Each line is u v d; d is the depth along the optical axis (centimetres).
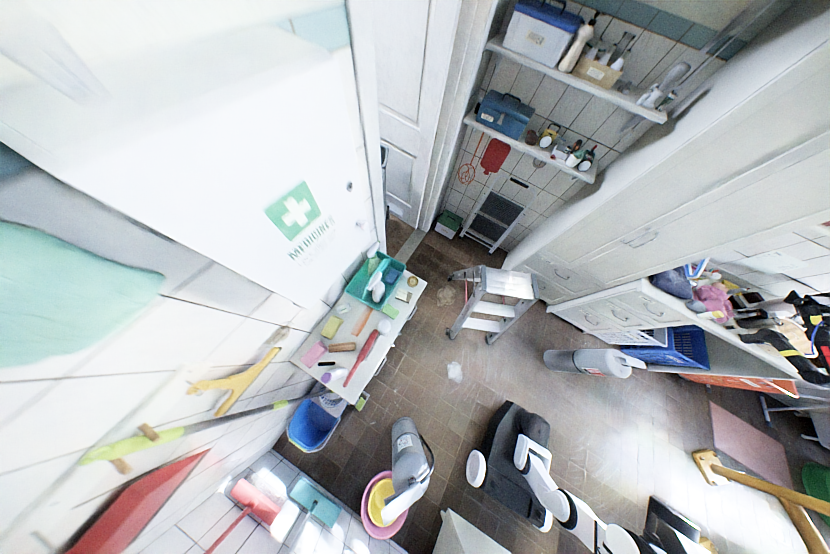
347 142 35.4
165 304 34.3
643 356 190.3
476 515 135.3
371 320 99.6
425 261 214.4
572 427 166.4
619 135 113.6
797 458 181.8
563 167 117.8
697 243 101.4
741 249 125.5
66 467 33.8
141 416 39.2
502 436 142.3
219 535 79.3
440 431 152.3
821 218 75.1
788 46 61.4
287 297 43.3
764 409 195.6
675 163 83.1
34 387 26.0
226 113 19.5
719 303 121.3
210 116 18.6
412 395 159.8
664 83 82.5
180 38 22.1
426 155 146.0
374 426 147.9
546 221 173.3
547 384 178.2
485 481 127.9
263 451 122.9
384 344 95.7
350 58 40.7
